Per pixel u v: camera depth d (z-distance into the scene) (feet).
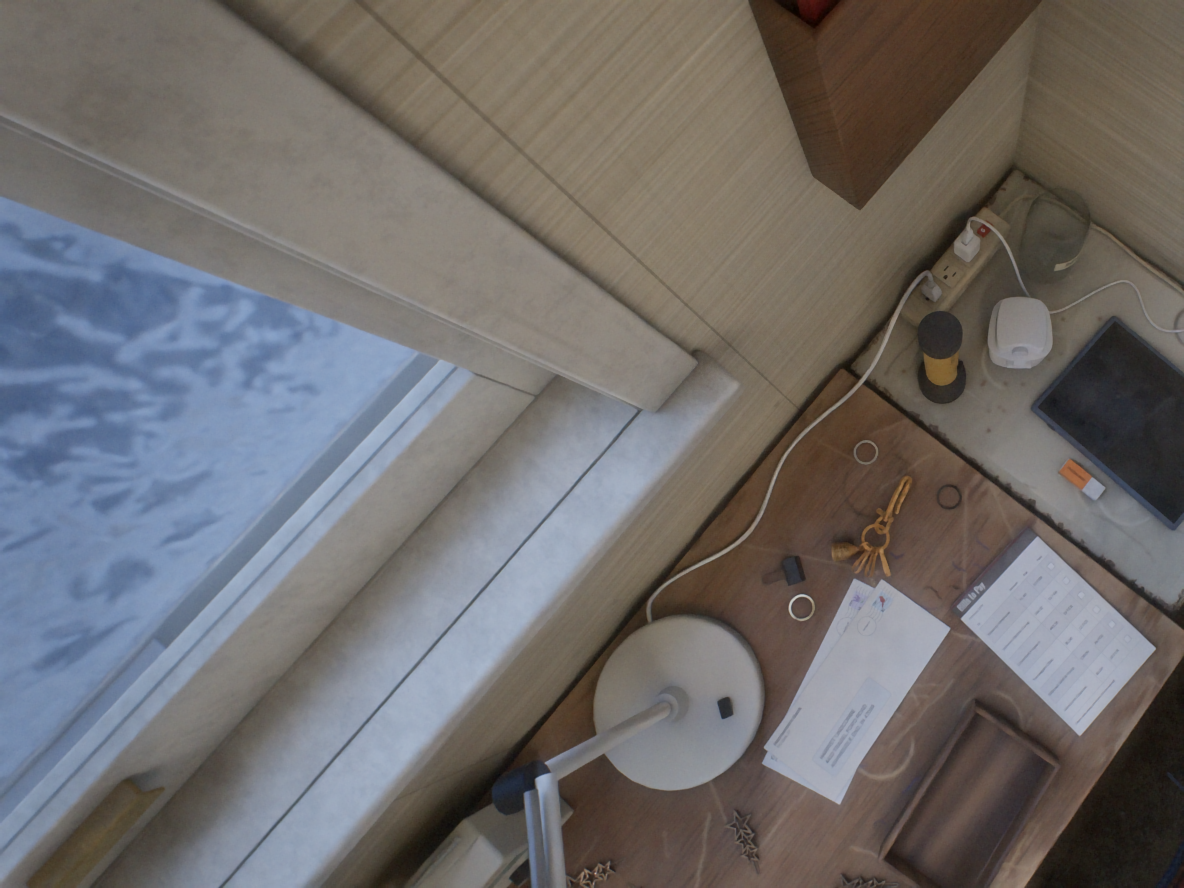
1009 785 2.313
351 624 1.514
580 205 1.059
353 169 0.716
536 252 0.992
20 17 0.475
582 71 0.914
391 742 1.472
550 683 2.262
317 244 0.734
